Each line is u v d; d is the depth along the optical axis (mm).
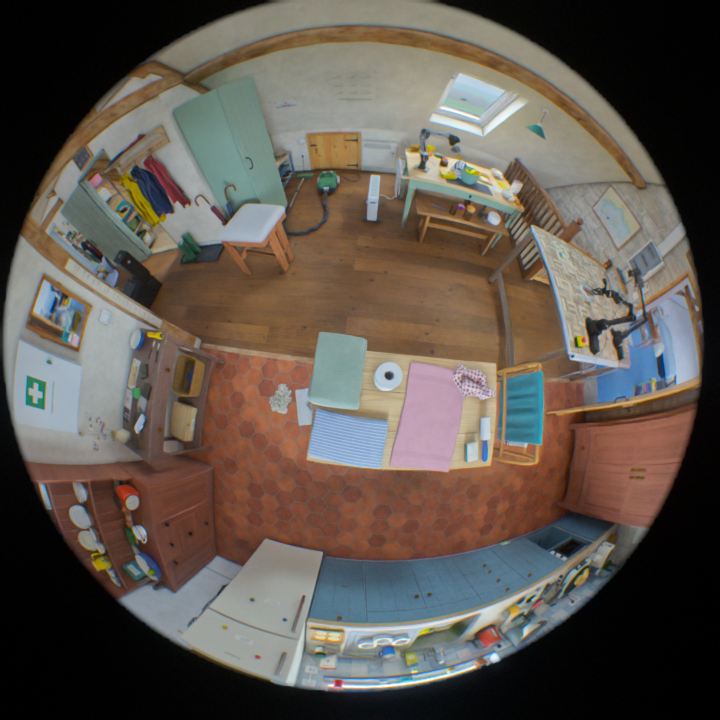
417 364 998
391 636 353
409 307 1950
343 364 713
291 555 1115
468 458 827
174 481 960
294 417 1671
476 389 898
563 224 1227
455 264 2108
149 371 977
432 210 1780
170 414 1424
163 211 1388
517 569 652
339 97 1247
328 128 1986
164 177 1071
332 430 901
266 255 1898
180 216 1701
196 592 522
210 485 1382
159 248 2387
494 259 2150
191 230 1964
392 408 945
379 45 435
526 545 921
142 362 995
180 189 1320
